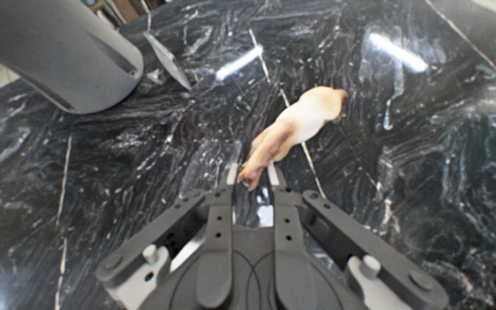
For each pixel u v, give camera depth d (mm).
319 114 164
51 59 238
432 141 270
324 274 53
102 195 272
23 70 241
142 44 390
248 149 284
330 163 268
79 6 253
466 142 266
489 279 206
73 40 244
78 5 252
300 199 95
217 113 313
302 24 381
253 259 59
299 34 371
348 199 248
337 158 270
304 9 399
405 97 301
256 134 293
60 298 226
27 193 281
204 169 277
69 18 235
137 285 57
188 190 266
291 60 347
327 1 404
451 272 211
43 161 300
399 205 241
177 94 334
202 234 243
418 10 375
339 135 283
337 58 341
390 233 229
